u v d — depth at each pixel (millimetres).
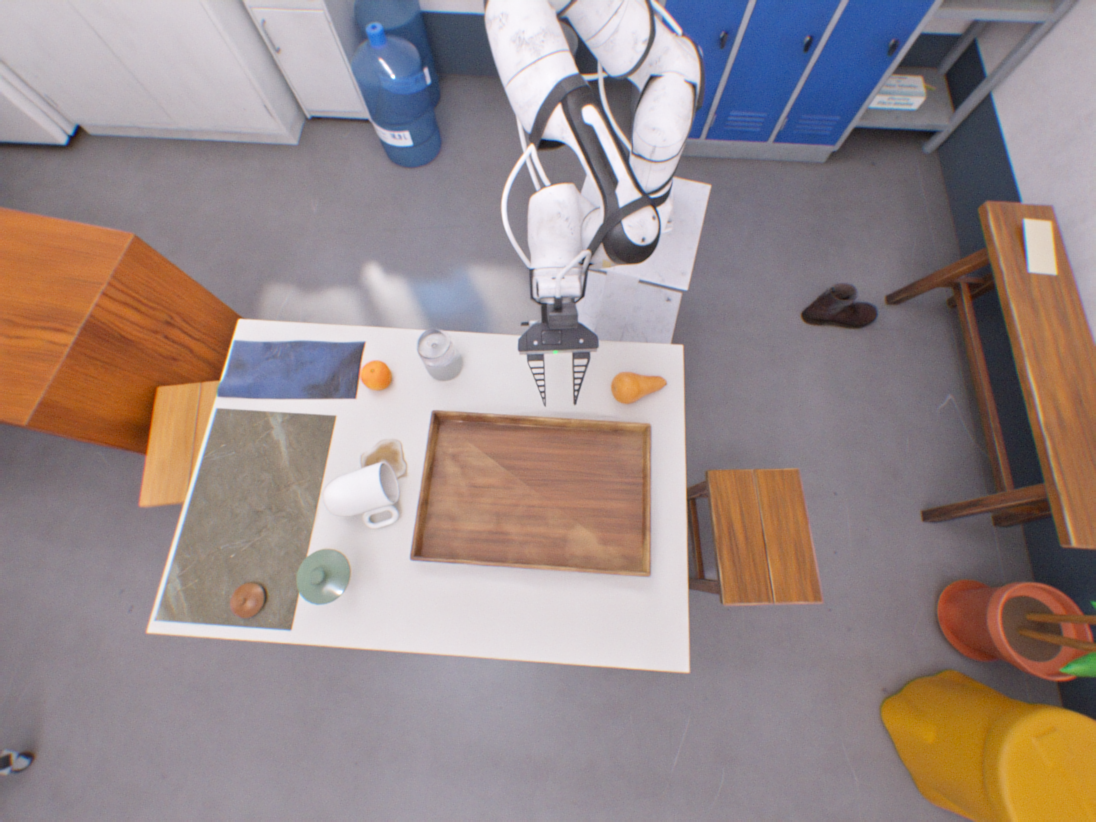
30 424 1008
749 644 1495
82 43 1703
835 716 1435
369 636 828
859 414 1721
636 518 879
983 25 1845
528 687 1460
